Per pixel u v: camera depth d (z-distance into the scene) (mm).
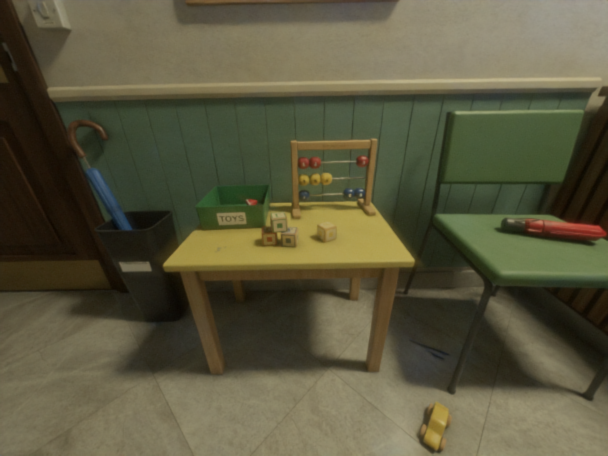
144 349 967
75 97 863
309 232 773
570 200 997
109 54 822
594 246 695
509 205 1074
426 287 1272
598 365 872
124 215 966
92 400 796
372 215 884
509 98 885
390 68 847
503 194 1051
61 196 1050
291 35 803
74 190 1019
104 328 1066
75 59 827
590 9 776
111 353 953
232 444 684
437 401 776
